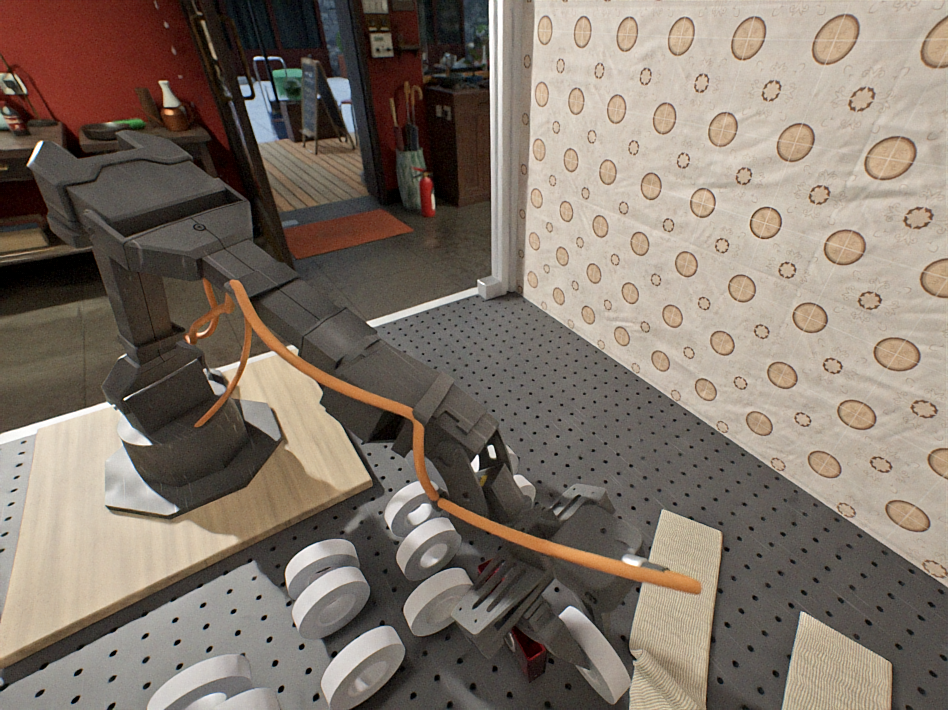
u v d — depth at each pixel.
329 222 3.610
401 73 3.506
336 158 5.154
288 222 3.615
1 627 0.487
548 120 0.798
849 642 0.480
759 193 0.548
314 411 0.730
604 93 0.683
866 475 0.557
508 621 0.329
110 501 0.589
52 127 2.529
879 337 0.497
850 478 0.574
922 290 0.456
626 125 0.670
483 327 0.950
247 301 0.321
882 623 0.498
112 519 0.579
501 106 0.828
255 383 0.784
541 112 0.806
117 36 2.615
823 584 0.529
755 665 0.464
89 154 2.769
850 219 0.483
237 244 0.367
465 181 3.771
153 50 2.712
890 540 0.562
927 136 0.419
